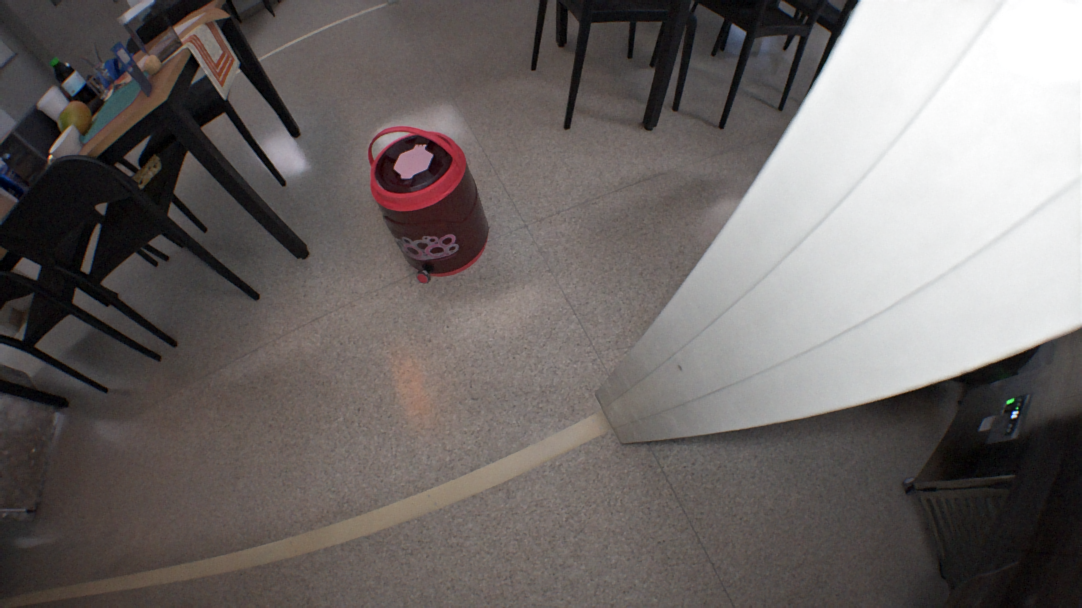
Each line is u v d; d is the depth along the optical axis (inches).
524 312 40.01
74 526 23.29
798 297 7.39
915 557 24.24
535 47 54.97
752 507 30.31
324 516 30.39
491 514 31.20
